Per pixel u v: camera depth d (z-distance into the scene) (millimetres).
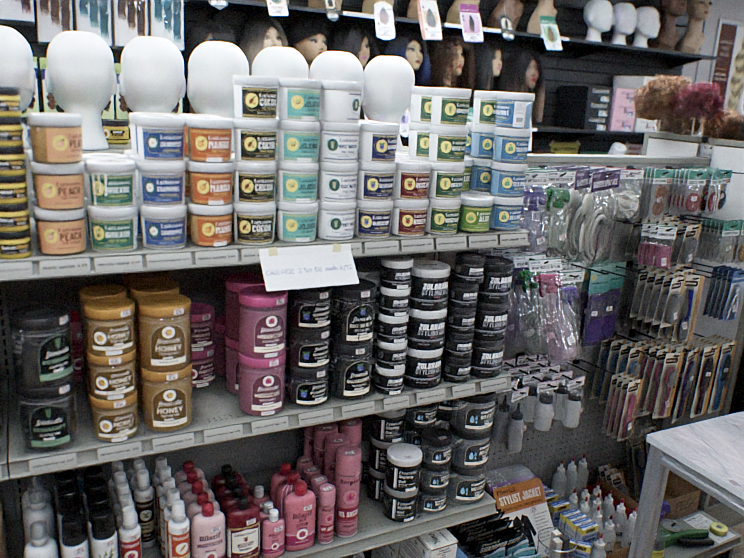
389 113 1953
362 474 1985
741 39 5202
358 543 1753
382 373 1663
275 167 1399
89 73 1535
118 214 1267
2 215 1179
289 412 1557
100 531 1435
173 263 1330
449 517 1881
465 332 1730
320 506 1696
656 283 2323
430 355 1698
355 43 3469
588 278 2296
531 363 2304
